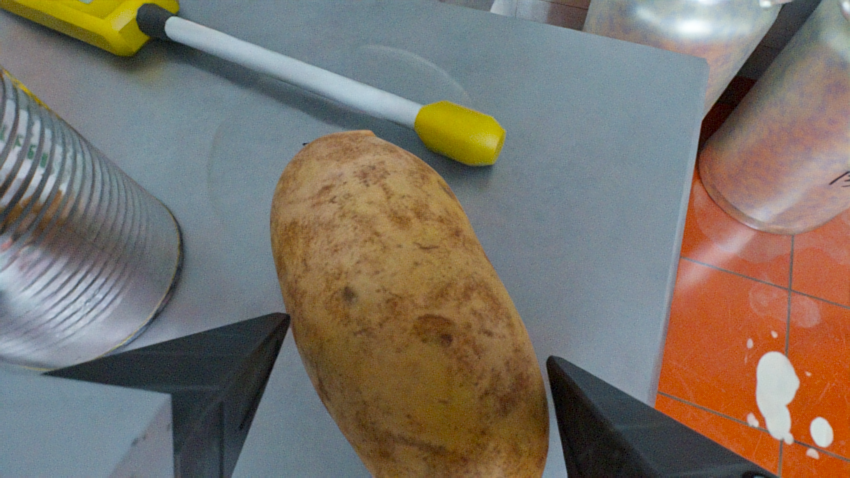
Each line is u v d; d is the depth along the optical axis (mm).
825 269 1058
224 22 235
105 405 52
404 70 214
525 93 203
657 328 155
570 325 157
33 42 237
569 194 180
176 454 60
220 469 83
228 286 171
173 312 167
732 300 1038
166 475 58
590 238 171
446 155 182
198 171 195
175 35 214
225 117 207
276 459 144
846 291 1032
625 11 823
